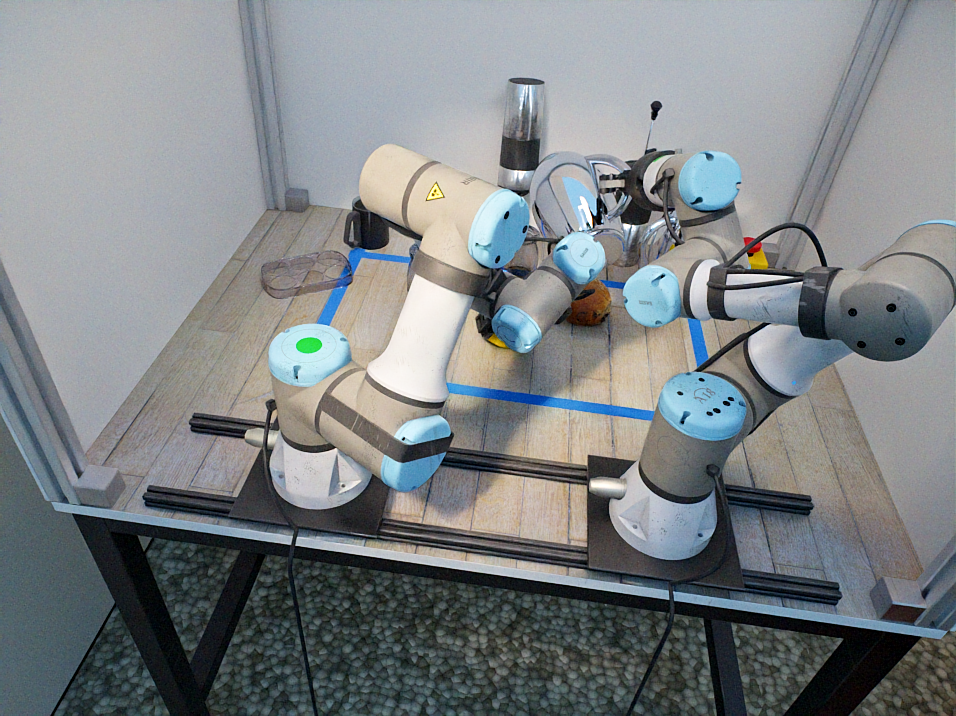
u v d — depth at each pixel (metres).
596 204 1.041
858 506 0.946
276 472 0.868
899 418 0.969
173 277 1.112
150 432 0.971
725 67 1.220
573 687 1.592
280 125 1.377
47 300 0.821
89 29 0.834
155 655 1.134
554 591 0.877
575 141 1.337
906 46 1.079
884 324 0.574
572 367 1.134
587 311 1.198
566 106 1.297
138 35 0.934
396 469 0.696
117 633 1.624
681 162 0.773
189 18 1.059
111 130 0.902
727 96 1.250
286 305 1.216
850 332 0.600
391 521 0.856
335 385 0.744
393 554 0.853
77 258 0.866
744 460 0.999
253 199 1.392
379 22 1.245
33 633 1.376
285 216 1.451
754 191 1.355
